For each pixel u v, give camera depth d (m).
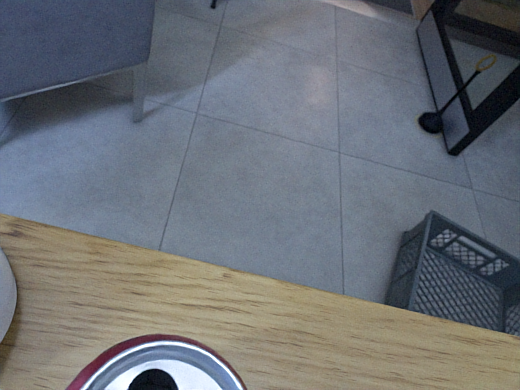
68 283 0.245
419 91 2.098
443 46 2.102
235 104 1.726
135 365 0.123
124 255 0.263
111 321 0.238
